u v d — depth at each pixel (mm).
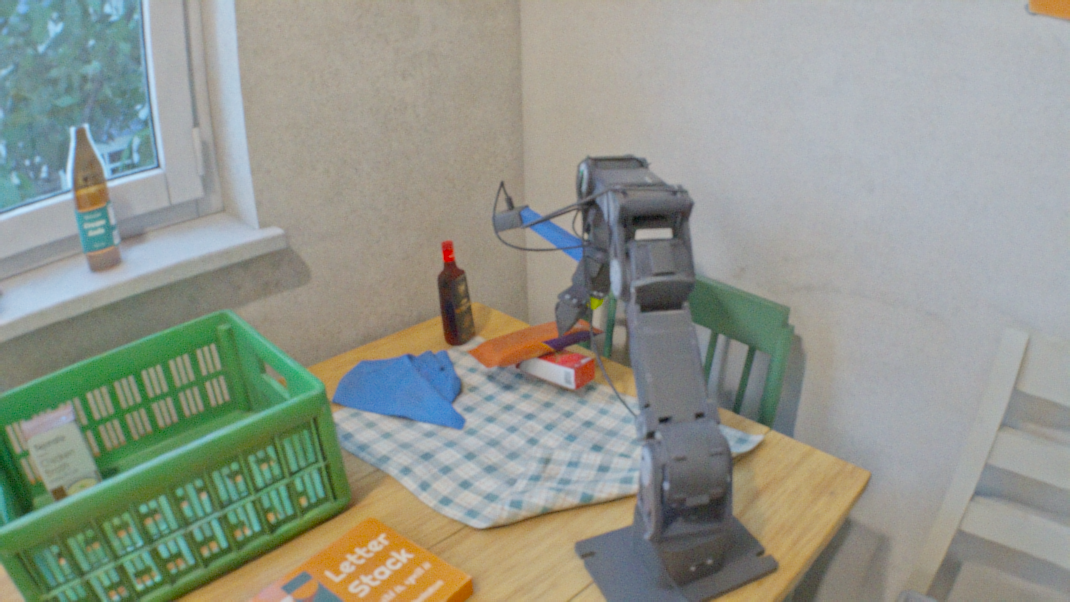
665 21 959
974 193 713
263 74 860
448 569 610
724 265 1029
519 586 619
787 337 898
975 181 708
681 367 630
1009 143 660
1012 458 689
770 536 672
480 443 843
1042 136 626
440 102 1103
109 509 487
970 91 676
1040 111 618
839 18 767
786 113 871
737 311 950
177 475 538
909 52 716
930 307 801
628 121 1075
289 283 994
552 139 1212
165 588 548
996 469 779
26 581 422
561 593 610
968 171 711
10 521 506
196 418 828
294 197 959
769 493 739
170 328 777
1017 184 668
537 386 973
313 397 640
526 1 1146
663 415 608
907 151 763
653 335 642
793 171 893
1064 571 715
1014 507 766
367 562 613
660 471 574
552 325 990
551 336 952
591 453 819
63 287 735
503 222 889
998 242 707
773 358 916
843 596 1034
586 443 842
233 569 615
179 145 925
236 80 845
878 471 926
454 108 1128
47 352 723
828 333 930
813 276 921
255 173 900
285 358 709
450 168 1162
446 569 610
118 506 500
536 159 1259
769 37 849
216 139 980
